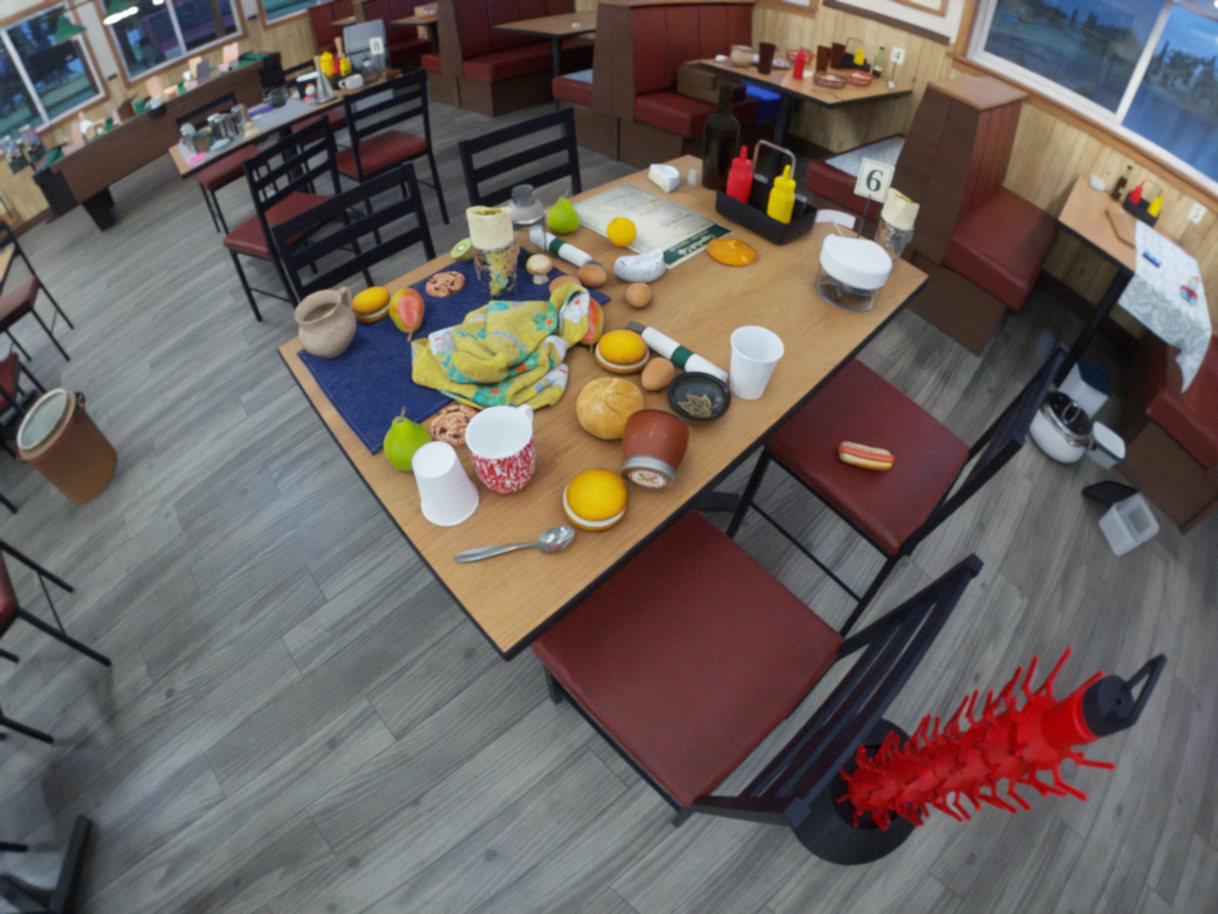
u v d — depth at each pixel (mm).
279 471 1704
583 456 798
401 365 906
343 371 902
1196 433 1305
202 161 1768
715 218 1204
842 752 467
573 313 897
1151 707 1121
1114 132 1623
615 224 1056
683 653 907
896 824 1001
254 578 1467
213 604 1406
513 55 3404
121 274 2675
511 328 877
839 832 1016
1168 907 744
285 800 1092
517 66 3367
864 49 2422
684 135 2560
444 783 1163
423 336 949
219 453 1751
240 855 981
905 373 1982
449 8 3072
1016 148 2127
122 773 1048
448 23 3193
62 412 1406
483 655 1367
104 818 955
